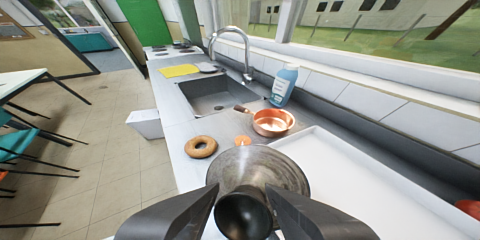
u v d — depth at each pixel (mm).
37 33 2455
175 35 2502
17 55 2554
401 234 256
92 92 2528
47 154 1397
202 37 1346
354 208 291
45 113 2008
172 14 1962
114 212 964
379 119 403
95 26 5212
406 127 360
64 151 1422
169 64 1194
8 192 1099
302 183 137
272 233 265
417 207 289
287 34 657
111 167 1254
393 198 304
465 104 300
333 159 388
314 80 524
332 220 52
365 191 318
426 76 347
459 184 316
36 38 2494
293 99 649
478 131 270
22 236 872
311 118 542
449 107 293
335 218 54
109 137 1568
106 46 5435
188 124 535
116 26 2809
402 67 374
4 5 2116
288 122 498
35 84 2924
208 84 982
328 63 534
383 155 397
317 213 58
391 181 329
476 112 277
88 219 935
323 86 504
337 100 484
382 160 384
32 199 1050
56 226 909
